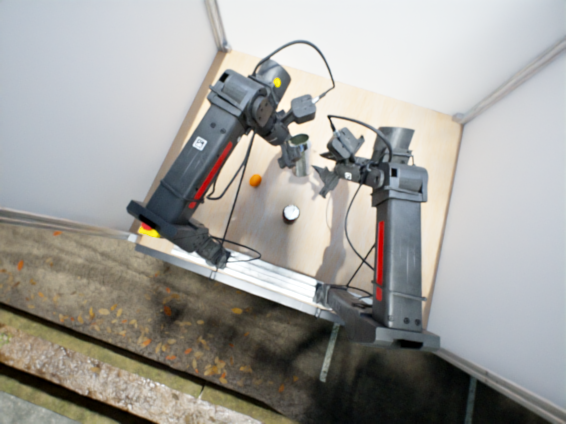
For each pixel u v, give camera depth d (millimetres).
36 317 1518
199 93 904
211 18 821
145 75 635
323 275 762
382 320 279
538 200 526
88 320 1521
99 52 497
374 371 1489
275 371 1478
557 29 565
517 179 595
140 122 674
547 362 416
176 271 1601
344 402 1437
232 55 946
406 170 307
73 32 439
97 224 644
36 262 1596
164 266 1607
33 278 1573
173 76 744
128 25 540
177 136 862
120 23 520
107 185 634
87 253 1616
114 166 635
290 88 917
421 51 717
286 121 428
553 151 530
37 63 402
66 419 1341
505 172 638
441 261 768
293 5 713
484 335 544
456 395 1468
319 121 887
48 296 1550
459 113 876
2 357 1465
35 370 1453
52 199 503
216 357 1487
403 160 350
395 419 1424
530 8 546
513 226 564
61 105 460
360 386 1469
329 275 762
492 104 776
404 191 297
